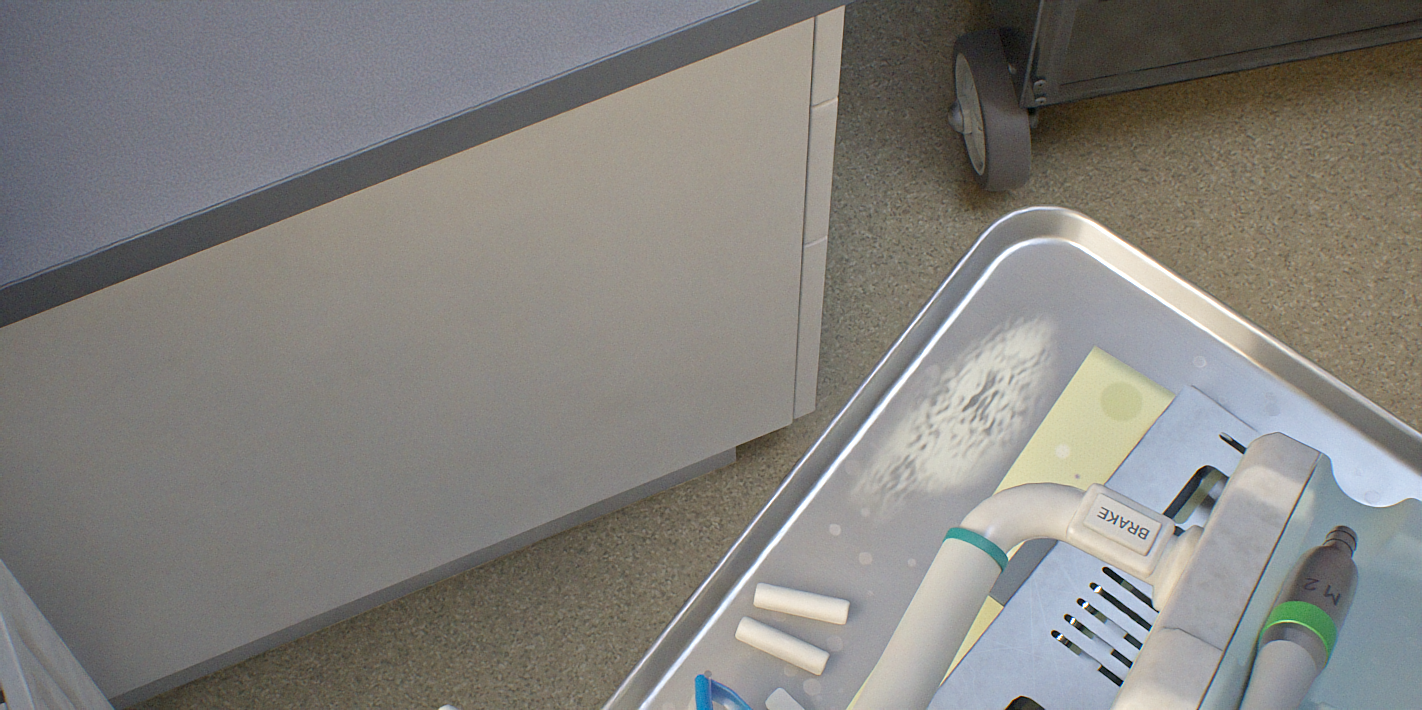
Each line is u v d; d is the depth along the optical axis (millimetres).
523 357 1729
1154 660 845
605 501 2050
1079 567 1118
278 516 1795
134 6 1383
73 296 1361
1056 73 2011
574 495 1982
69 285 1350
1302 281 2138
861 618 1141
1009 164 2087
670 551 2063
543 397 1799
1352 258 2145
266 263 1480
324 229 1473
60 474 1607
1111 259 1196
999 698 1098
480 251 1572
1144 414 1173
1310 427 1170
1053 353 1184
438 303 1610
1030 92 2031
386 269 1544
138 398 1561
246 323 1533
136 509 1694
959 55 2127
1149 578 944
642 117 1508
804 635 1139
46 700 1410
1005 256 1201
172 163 1351
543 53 1371
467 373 1716
